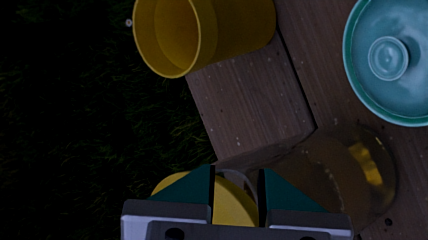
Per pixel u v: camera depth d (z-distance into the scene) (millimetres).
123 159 1942
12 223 2506
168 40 543
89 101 1998
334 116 555
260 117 605
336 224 233
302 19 548
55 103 2082
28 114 2151
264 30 551
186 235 210
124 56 1860
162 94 1804
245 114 615
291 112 581
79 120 2074
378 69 413
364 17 430
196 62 492
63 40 1758
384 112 451
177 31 551
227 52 525
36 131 2127
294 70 571
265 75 588
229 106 625
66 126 2069
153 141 1853
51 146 2138
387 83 425
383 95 432
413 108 426
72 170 2130
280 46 569
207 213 229
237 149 634
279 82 580
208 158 1723
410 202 533
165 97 1808
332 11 528
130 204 228
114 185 1999
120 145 1987
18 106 2158
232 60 607
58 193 2206
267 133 605
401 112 435
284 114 587
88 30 1820
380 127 530
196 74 640
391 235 553
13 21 2092
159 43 537
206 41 487
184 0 544
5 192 2493
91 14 1871
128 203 228
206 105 643
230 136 635
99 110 2003
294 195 252
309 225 230
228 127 633
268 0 554
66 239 2293
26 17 2058
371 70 430
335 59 539
